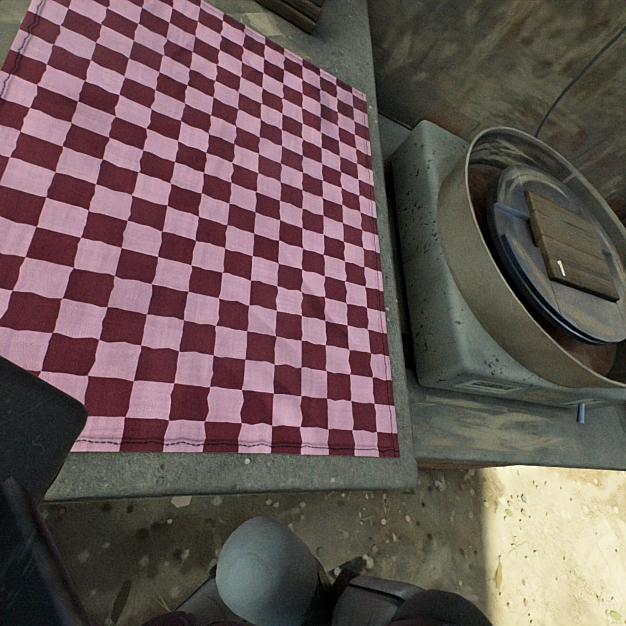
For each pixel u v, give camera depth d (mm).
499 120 828
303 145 378
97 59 297
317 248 336
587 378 483
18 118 251
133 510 850
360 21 531
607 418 761
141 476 211
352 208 380
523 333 468
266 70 392
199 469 226
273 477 245
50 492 193
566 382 518
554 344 450
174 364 240
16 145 244
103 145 273
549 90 774
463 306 503
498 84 760
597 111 827
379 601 81
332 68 456
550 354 467
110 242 249
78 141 265
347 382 299
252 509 966
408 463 300
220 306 270
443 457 531
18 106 254
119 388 221
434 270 542
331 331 310
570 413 709
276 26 431
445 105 796
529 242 542
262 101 372
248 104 361
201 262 276
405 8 641
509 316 466
